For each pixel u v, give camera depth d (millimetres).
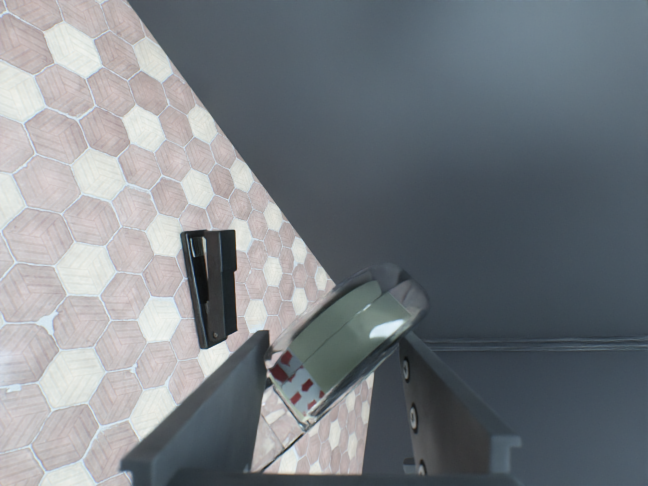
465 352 726
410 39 313
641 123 325
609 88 308
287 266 532
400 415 700
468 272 555
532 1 272
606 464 516
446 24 298
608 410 558
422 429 89
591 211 415
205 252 358
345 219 520
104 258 288
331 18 314
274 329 482
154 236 334
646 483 483
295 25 325
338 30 320
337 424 603
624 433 530
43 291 245
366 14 305
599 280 505
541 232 458
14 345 226
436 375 77
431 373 81
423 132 383
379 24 309
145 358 308
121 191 309
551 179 393
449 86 338
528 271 523
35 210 248
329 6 306
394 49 323
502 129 361
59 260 257
